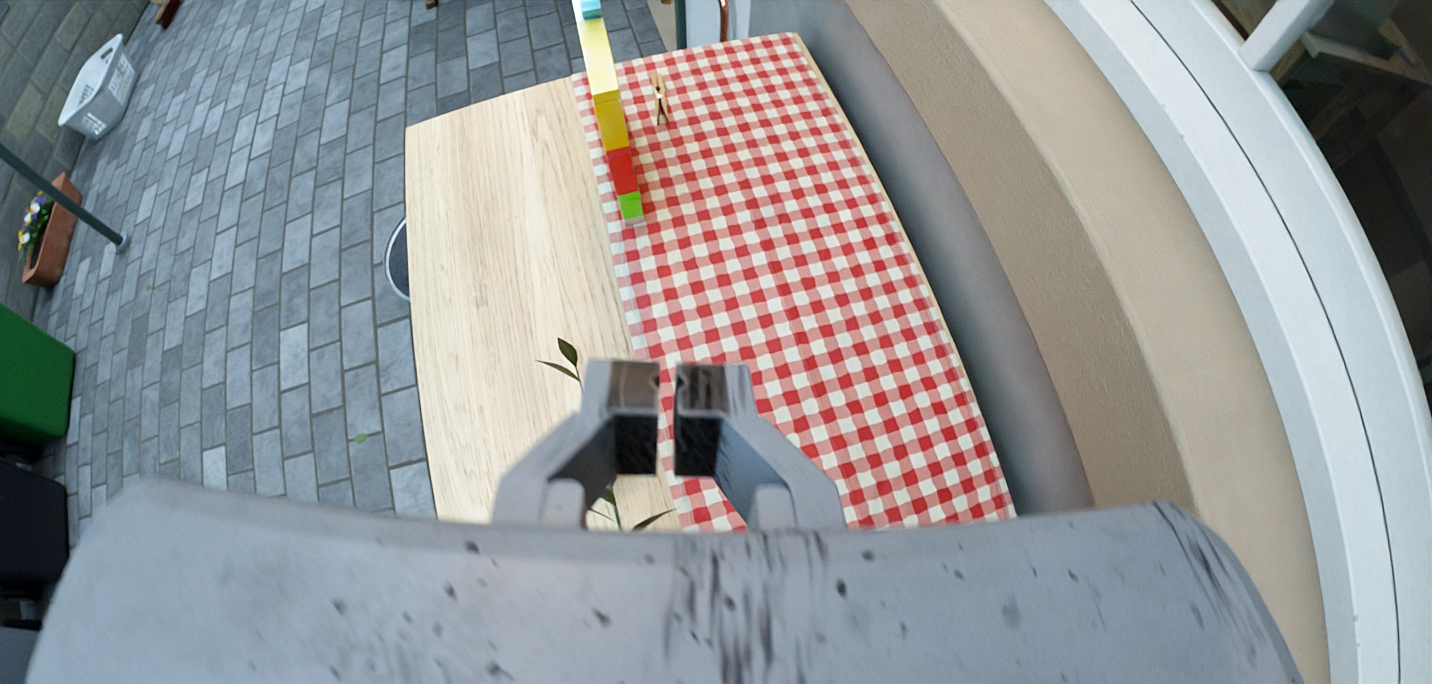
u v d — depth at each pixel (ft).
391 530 0.224
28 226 4.839
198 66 6.245
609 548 0.231
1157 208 0.925
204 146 5.590
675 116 1.960
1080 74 1.041
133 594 0.168
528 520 0.265
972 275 1.588
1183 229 0.910
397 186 5.144
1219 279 0.874
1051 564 0.229
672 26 5.737
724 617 0.209
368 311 4.719
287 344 4.643
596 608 0.207
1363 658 0.511
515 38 5.776
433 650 0.185
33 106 4.653
